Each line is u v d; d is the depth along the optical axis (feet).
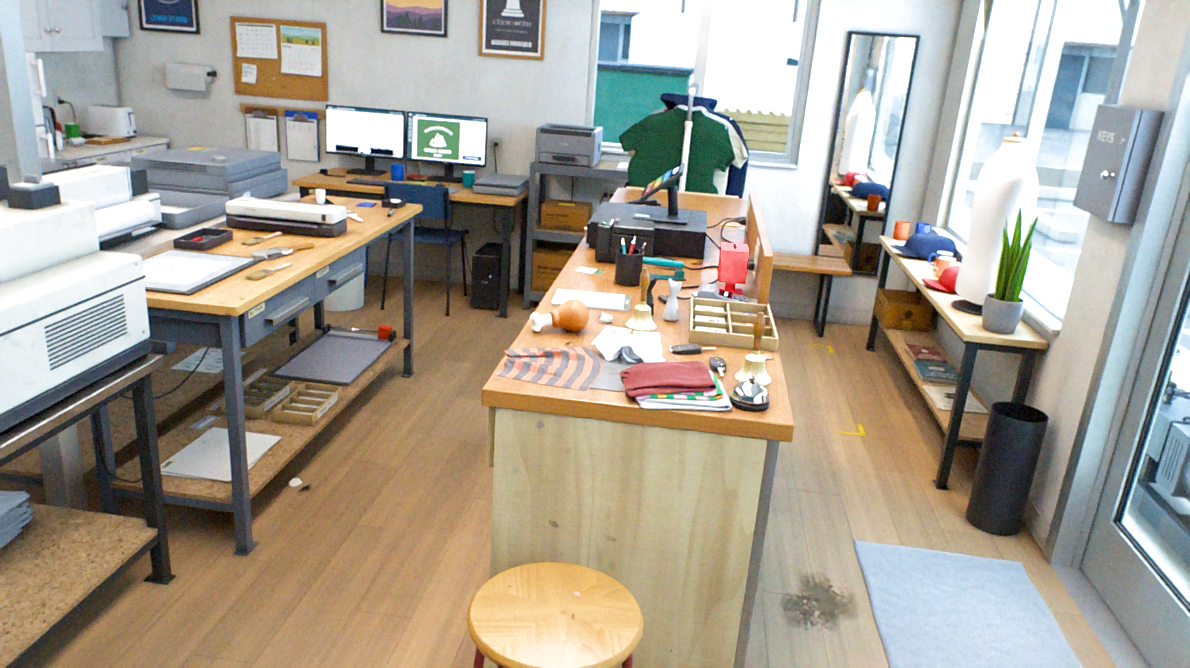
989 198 11.710
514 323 17.797
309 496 10.848
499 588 5.732
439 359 15.596
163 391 11.935
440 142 18.663
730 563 6.206
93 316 7.475
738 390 5.992
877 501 11.707
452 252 20.097
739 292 8.769
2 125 7.930
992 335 11.378
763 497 6.007
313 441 12.259
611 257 9.561
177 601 8.761
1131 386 9.667
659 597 6.376
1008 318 11.346
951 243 15.217
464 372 15.089
